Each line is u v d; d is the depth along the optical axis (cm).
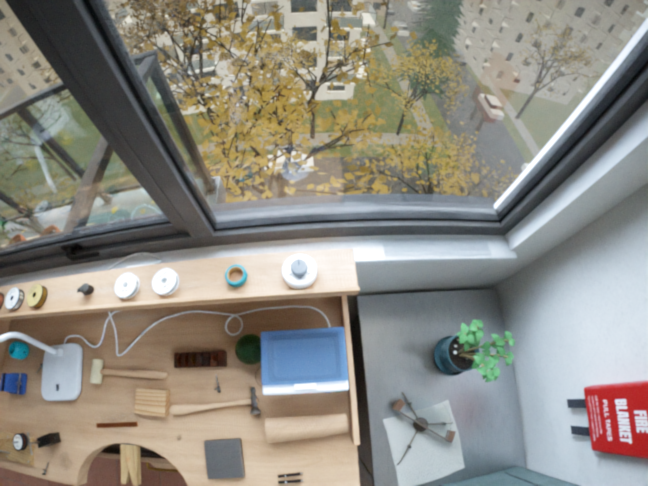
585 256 50.2
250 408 65.6
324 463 61.6
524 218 55.0
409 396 75.6
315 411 65.3
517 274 76.2
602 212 43.0
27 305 51.4
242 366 68.7
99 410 64.5
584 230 49.5
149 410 62.9
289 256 54.0
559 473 56.1
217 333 71.3
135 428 63.4
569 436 54.6
